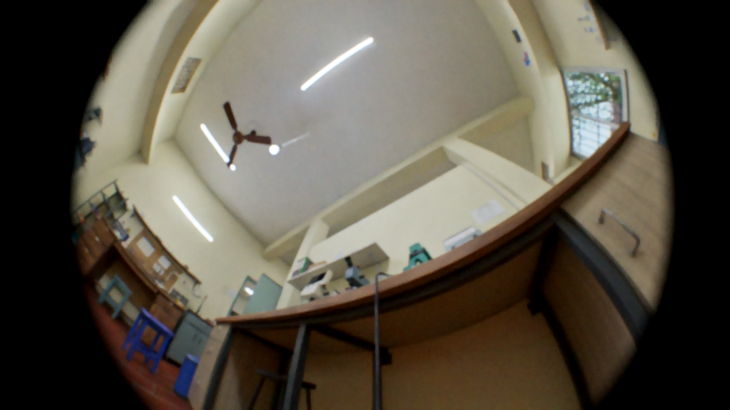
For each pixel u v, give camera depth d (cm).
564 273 24.9
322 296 93.6
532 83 137.8
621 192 10.8
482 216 97.3
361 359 70.0
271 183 266.4
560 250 25.8
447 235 105.4
